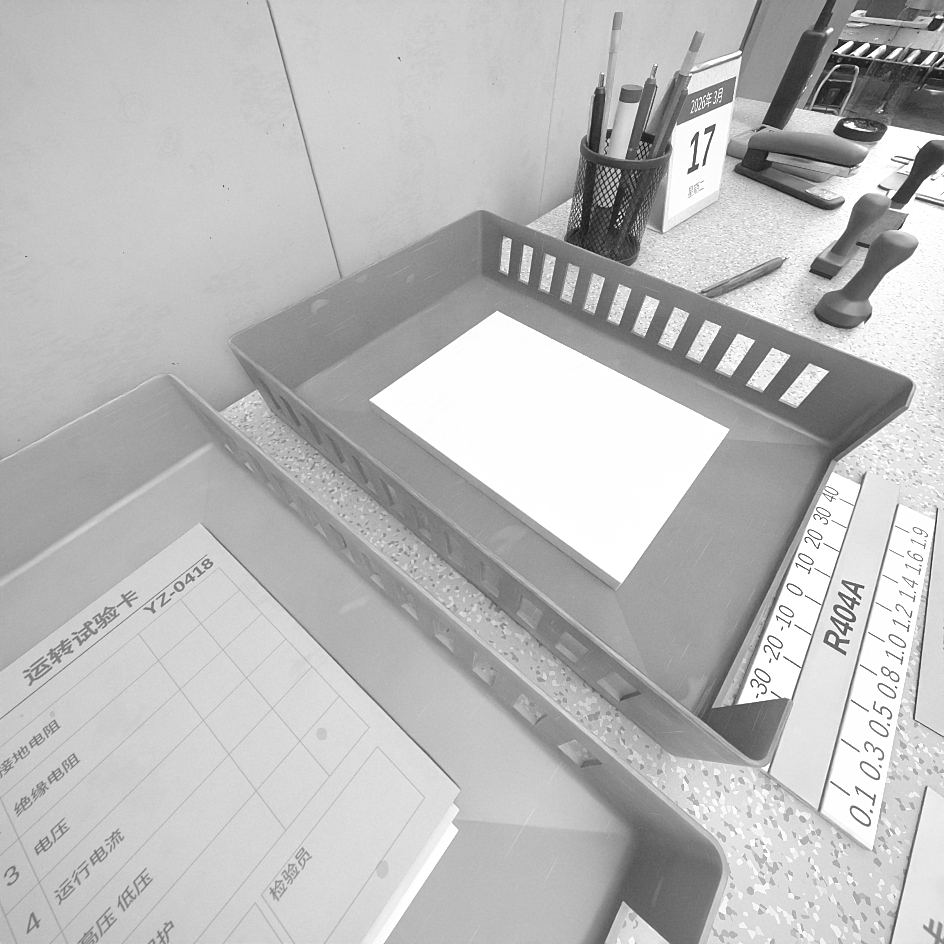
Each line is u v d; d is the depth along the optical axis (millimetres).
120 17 206
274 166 293
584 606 230
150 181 247
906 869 172
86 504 253
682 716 150
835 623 225
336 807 178
